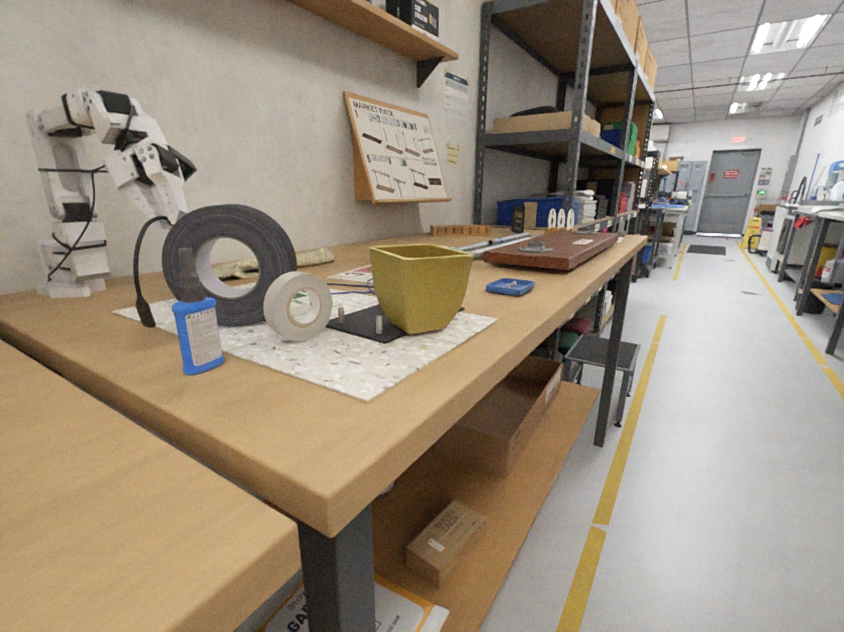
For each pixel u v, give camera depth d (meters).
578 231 1.254
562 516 1.405
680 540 1.311
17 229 0.650
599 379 2.432
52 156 0.566
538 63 2.330
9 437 0.274
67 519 0.206
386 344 0.435
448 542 0.924
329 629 0.318
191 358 0.363
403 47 1.278
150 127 0.502
